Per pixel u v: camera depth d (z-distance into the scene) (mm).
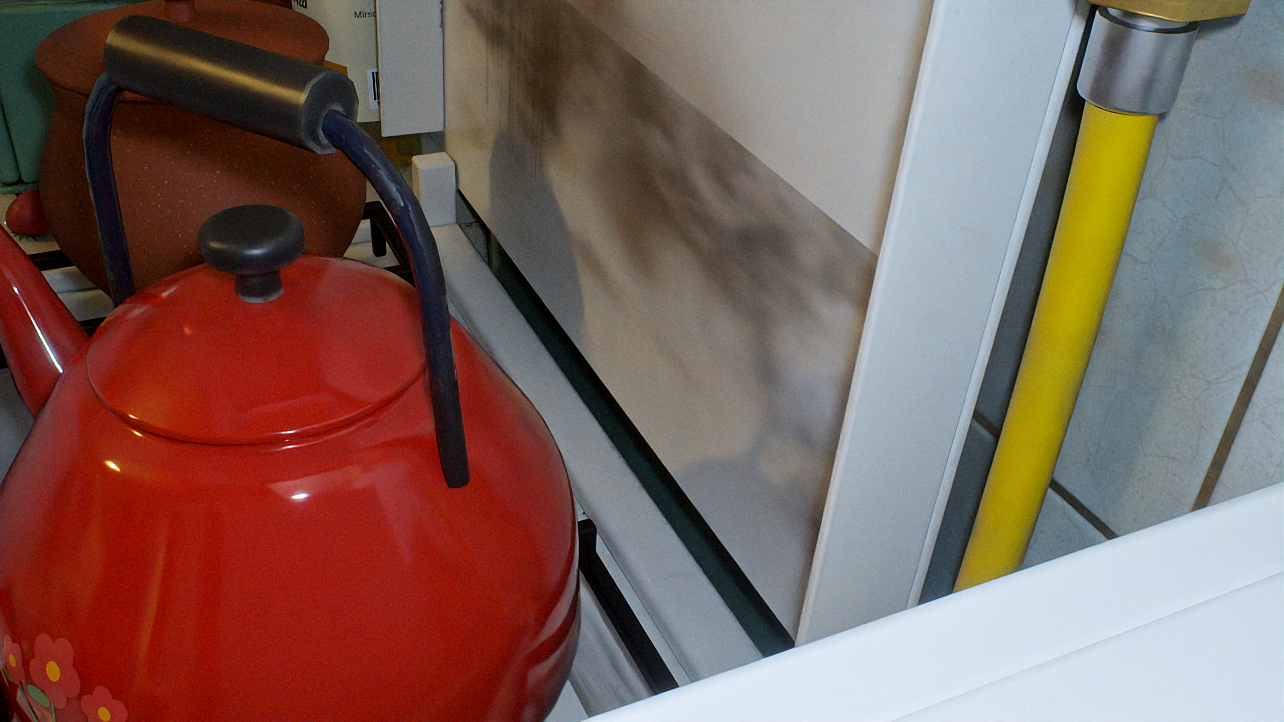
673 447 535
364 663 339
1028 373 304
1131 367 311
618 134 530
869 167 367
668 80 477
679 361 514
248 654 330
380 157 311
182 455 335
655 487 659
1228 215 275
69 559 339
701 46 448
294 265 383
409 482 349
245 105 313
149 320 358
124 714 334
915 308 313
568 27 559
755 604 573
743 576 579
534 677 391
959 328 325
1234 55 265
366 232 779
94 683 335
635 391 563
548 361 656
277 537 331
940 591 411
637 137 513
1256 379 278
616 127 530
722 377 480
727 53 432
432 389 341
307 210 553
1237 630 156
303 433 336
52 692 342
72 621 337
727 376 476
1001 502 325
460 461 353
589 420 614
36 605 343
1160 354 301
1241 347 279
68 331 440
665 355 526
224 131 525
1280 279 266
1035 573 163
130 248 531
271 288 359
